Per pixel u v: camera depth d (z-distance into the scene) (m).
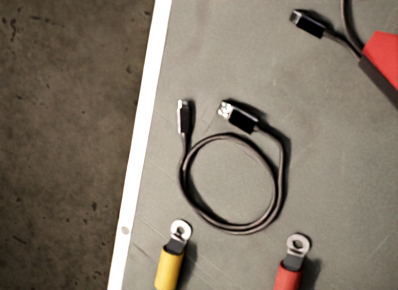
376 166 0.486
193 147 0.537
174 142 0.547
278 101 0.501
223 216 0.549
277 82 0.496
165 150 0.552
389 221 0.494
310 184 0.510
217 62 0.511
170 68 0.528
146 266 0.596
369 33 0.460
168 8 0.512
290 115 0.500
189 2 0.505
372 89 0.470
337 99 0.482
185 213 0.563
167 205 0.568
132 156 0.566
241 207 0.540
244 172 0.530
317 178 0.507
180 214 0.565
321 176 0.505
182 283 0.586
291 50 0.485
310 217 0.518
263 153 0.518
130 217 0.586
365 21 0.458
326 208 0.511
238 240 0.550
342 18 0.460
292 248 0.530
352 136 0.486
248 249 0.549
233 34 0.499
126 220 0.589
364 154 0.486
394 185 0.485
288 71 0.490
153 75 0.535
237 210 0.542
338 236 0.514
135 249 0.595
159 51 0.526
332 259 0.522
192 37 0.513
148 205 0.576
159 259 0.588
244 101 0.511
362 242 0.508
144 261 0.595
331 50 0.473
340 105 0.483
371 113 0.476
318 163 0.503
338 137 0.490
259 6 0.485
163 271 0.567
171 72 0.529
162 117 0.544
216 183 0.543
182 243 0.569
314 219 0.518
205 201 0.552
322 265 0.527
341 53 0.471
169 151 0.551
